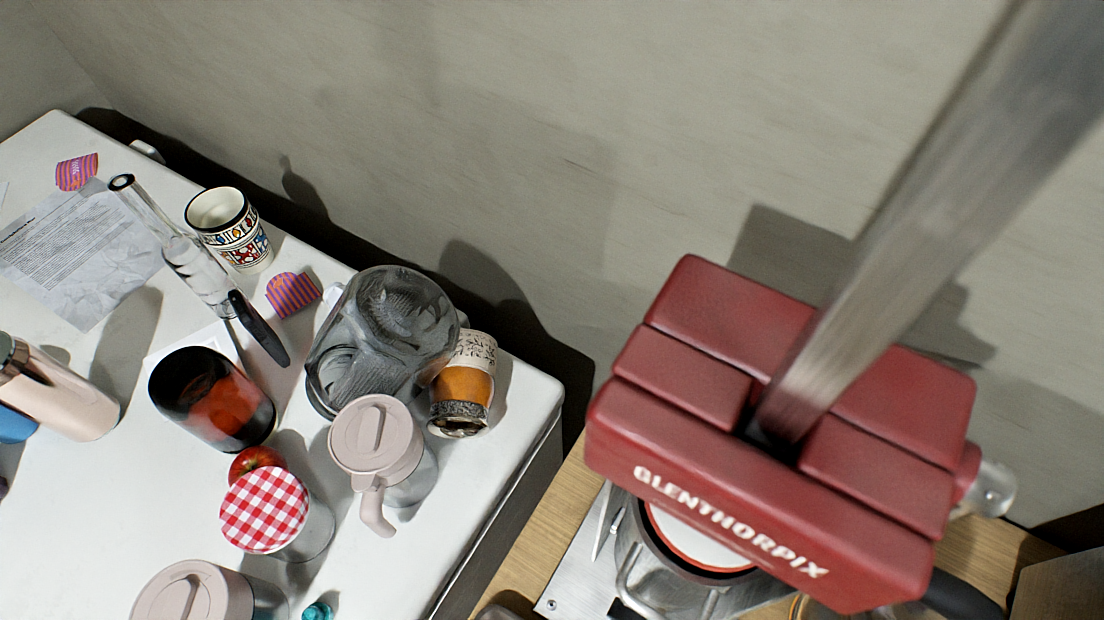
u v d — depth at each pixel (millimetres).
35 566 679
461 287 1005
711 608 398
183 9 796
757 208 526
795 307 312
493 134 646
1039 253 417
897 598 250
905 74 376
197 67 906
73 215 966
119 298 877
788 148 463
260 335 731
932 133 395
